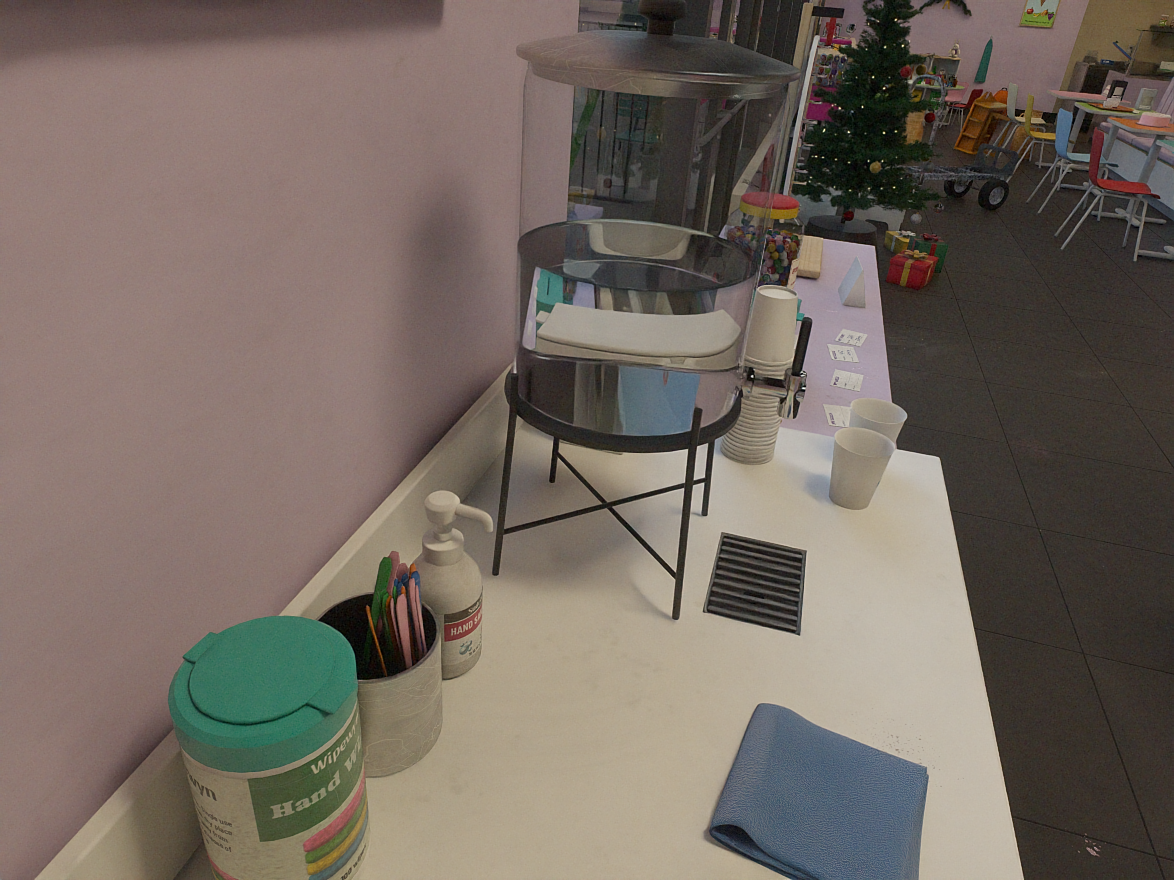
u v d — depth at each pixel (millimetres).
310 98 582
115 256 443
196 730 450
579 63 593
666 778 662
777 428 1102
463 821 615
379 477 811
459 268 902
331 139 617
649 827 622
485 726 694
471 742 679
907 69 4510
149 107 445
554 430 743
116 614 496
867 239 5060
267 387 600
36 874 475
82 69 401
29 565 428
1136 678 2086
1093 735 1910
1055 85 12335
